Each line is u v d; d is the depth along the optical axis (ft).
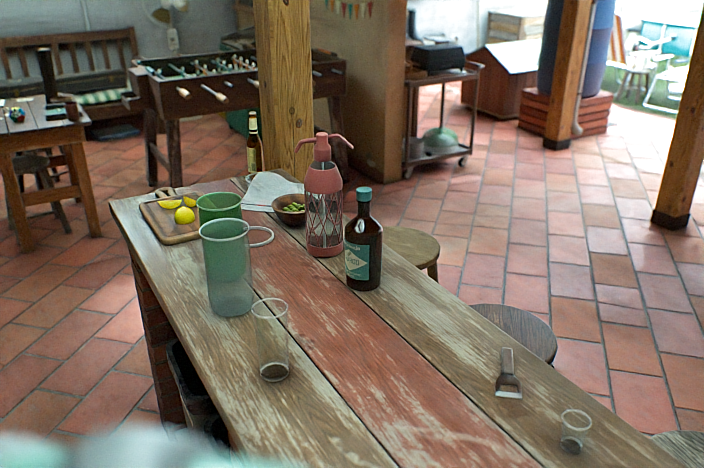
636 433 3.414
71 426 7.630
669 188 12.317
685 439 4.423
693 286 10.563
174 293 4.736
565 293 10.373
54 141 11.152
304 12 6.752
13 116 11.056
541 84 17.874
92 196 11.937
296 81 7.026
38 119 11.305
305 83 7.092
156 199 6.213
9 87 16.257
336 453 3.290
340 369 3.918
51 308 10.003
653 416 7.760
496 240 12.130
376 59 13.822
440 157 15.219
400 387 3.763
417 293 4.726
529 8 26.247
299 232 5.678
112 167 15.900
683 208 12.377
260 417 3.534
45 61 11.957
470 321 4.389
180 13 18.759
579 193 14.287
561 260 11.395
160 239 5.455
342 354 4.056
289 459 3.254
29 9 17.692
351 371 3.900
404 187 14.621
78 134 11.312
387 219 13.018
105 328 9.498
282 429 3.449
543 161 16.244
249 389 3.748
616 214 13.214
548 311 9.896
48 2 17.859
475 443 3.353
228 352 4.076
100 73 17.610
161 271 5.040
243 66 14.843
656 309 9.948
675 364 8.681
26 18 17.741
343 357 4.028
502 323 5.727
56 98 12.224
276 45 6.738
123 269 11.162
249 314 4.476
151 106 12.655
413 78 14.218
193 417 5.942
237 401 3.654
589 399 3.661
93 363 8.737
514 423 3.485
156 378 7.016
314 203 5.015
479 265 11.238
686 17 32.053
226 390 3.741
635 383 8.322
